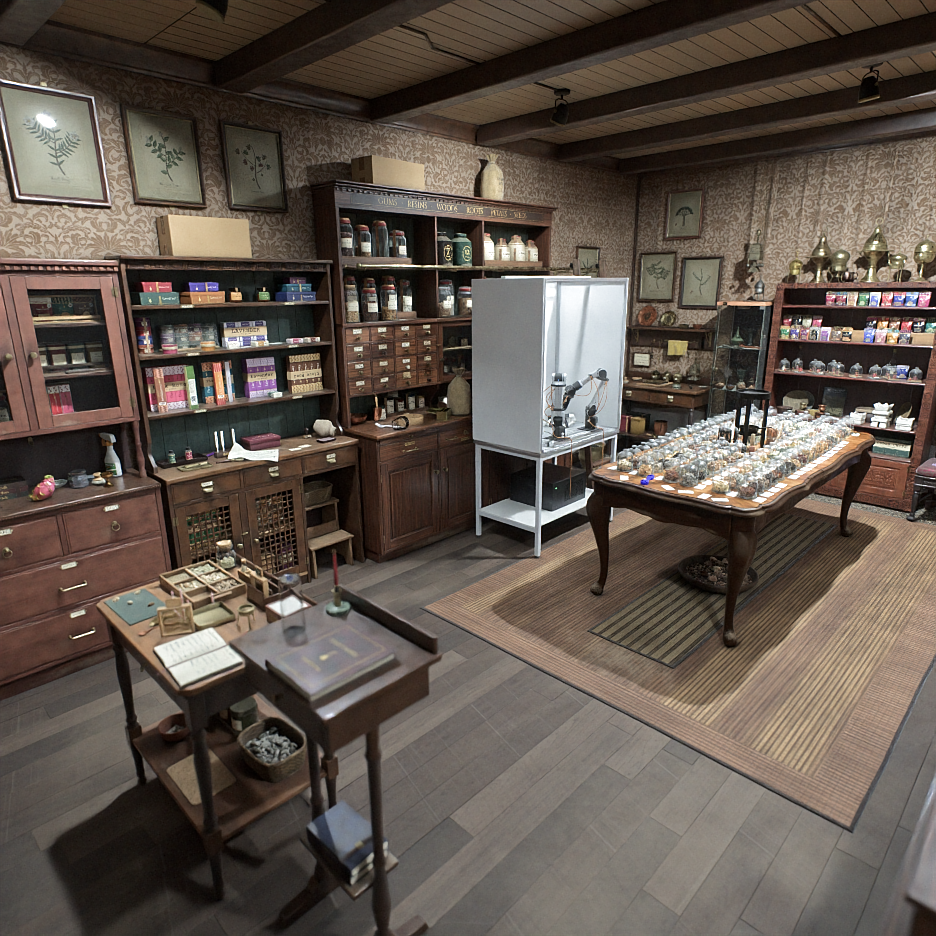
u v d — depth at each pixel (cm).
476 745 259.1
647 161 591.0
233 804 204.0
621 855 209.5
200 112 342.7
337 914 191.0
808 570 411.4
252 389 381.6
